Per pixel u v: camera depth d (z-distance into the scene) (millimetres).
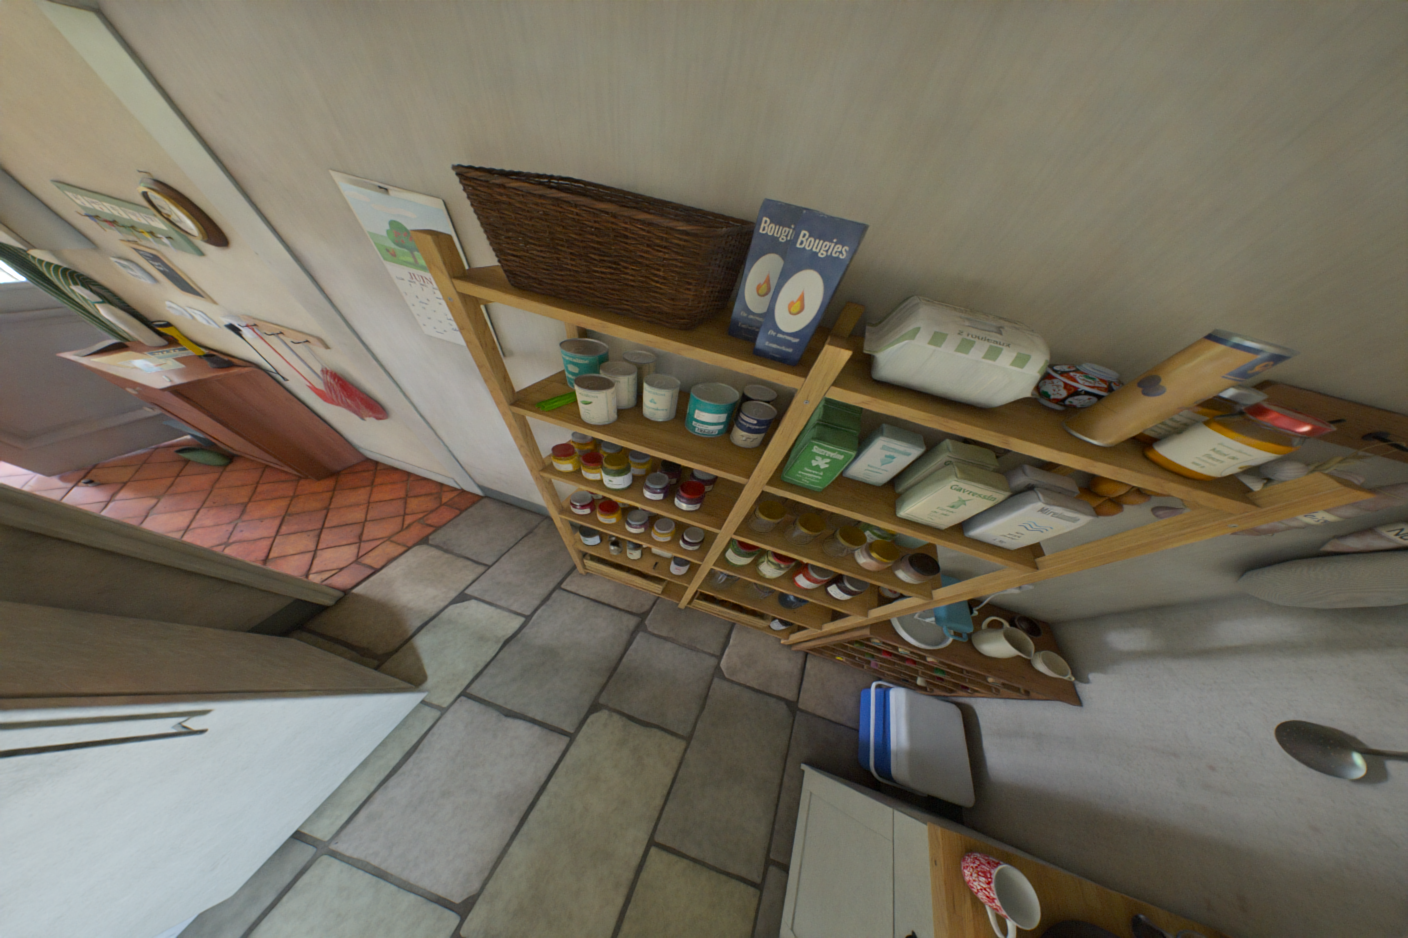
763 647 1679
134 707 533
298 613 1381
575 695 1398
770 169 482
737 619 1635
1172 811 801
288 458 1748
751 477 647
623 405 754
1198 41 320
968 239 480
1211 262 429
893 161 441
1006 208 444
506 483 1787
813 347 535
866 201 479
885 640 1103
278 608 1302
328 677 1017
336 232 799
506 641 1501
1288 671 753
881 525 649
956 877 658
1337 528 656
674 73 436
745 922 1048
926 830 751
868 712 1484
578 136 517
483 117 533
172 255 1059
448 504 1963
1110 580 977
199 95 637
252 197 790
